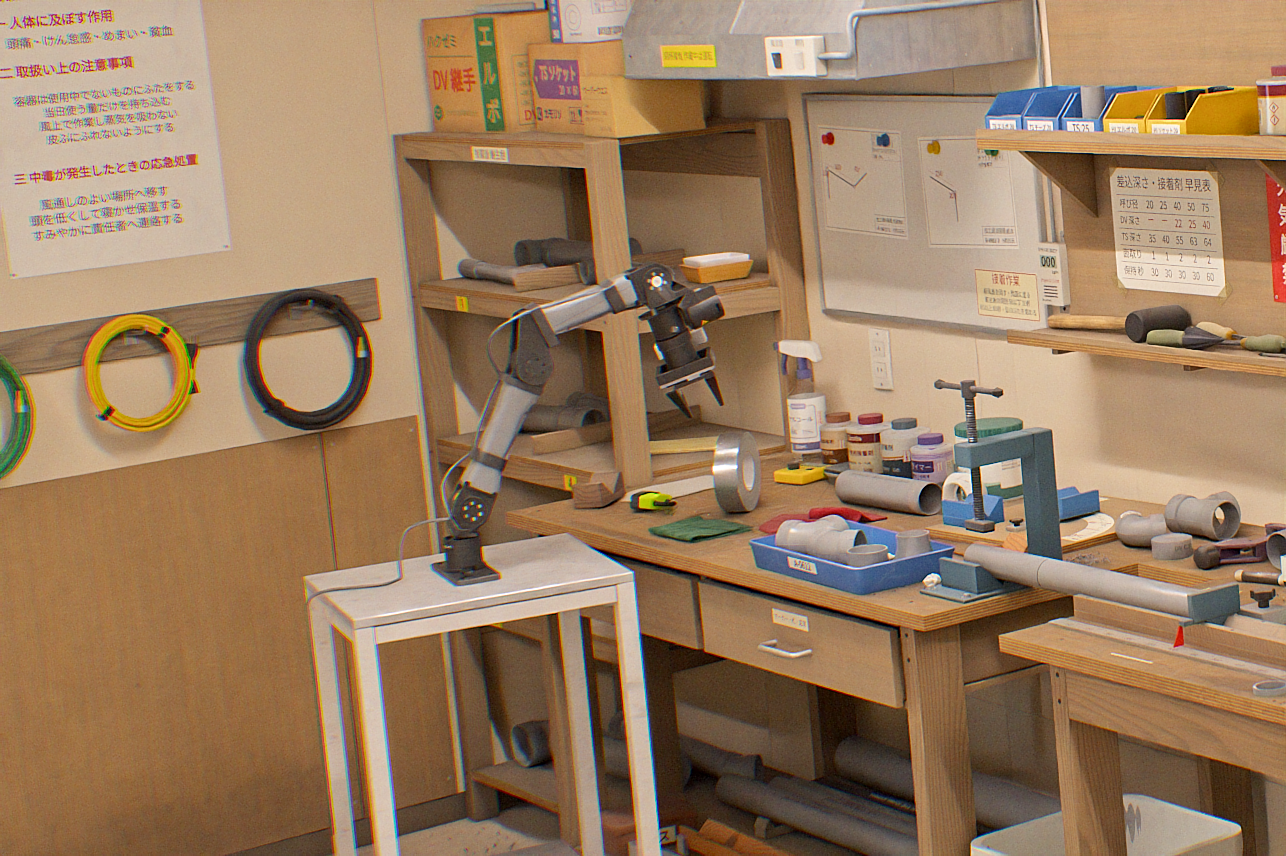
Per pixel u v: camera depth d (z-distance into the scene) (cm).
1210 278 515.9
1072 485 559.6
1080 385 553.0
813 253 619.1
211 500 644.2
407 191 660.9
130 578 634.9
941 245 580.0
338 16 654.9
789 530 514.3
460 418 678.3
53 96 619.5
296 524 655.9
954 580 484.9
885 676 485.0
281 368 652.4
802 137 615.7
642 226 674.0
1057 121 514.5
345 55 656.4
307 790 661.6
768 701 661.1
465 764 680.7
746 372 647.6
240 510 648.1
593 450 637.9
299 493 655.8
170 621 640.7
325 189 655.7
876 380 606.1
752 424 648.9
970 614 476.7
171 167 634.9
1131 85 525.4
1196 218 516.5
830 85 604.5
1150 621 447.7
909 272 590.3
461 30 645.9
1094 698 443.5
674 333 531.2
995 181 562.8
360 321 654.8
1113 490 549.8
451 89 653.1
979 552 484.1
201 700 645.9
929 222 582.1
